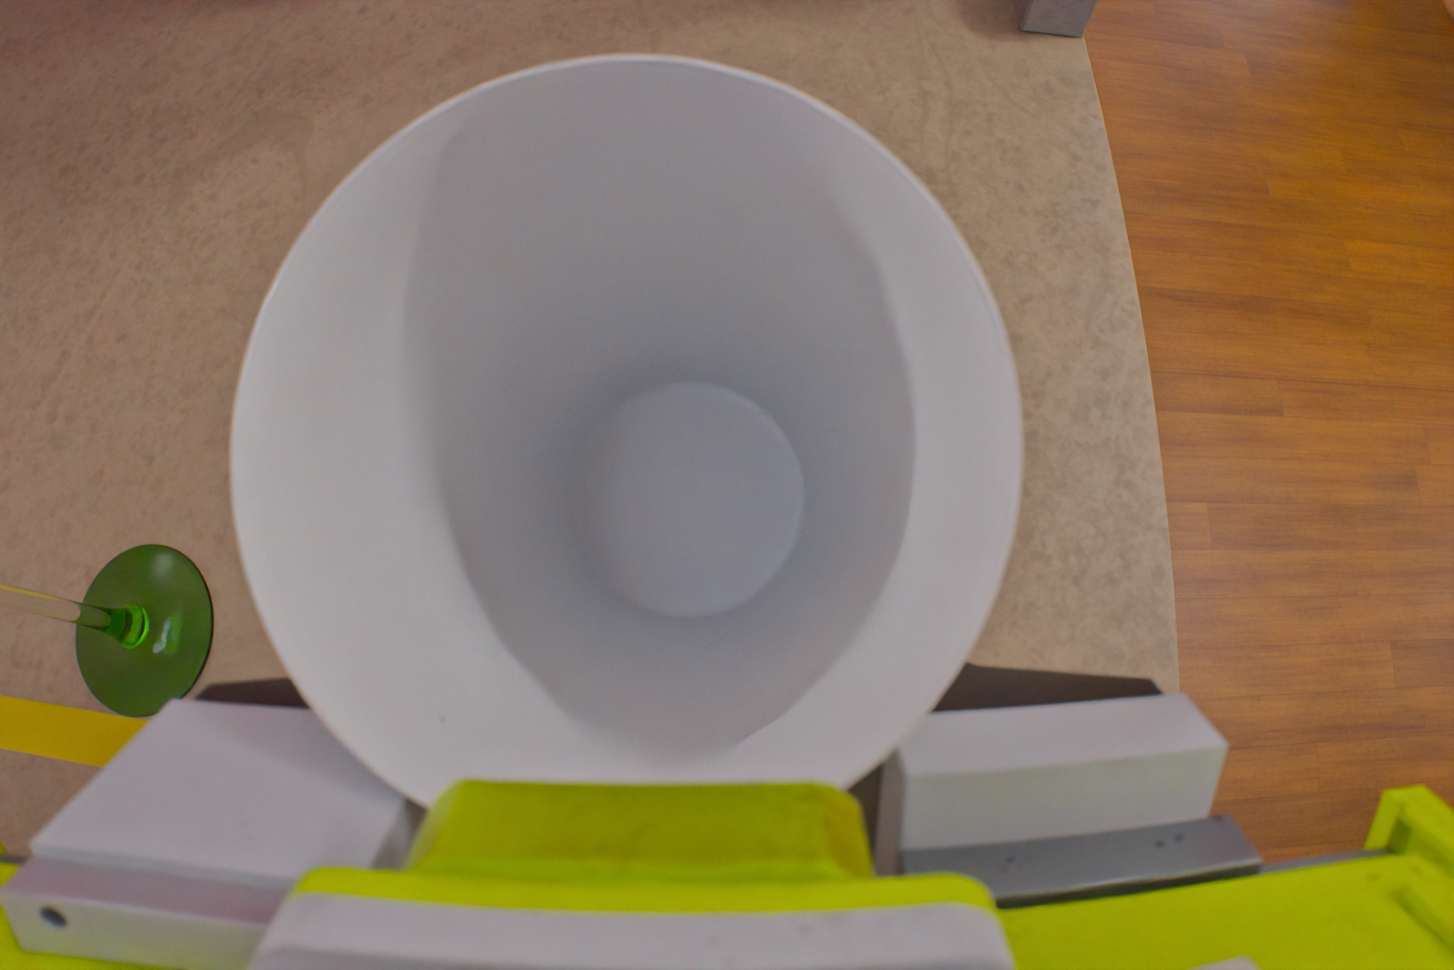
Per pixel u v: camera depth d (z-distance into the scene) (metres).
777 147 0.094
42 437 0.356
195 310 0.374
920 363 0.102
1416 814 0.080
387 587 0.105
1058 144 0.388
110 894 0.065
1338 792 1.055
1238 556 1.179
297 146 0.403
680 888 0.056
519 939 0.052
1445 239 1.356
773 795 0.063
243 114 0.414
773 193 0.104
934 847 0.086
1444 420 1.236
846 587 0.127
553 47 0.416
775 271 0.123
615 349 0.162
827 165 0.091
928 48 0.409
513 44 0.419
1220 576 1.171
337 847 0.072
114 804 0.075
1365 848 0.086
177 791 0.078
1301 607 1.148
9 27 0.456
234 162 0.403
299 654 0.082
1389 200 1.386
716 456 0.187
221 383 0.360
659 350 0.168
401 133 0.086
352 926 0.052
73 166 0.411
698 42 0.414
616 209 0.116
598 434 0.188
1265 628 1.141
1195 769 0.083
